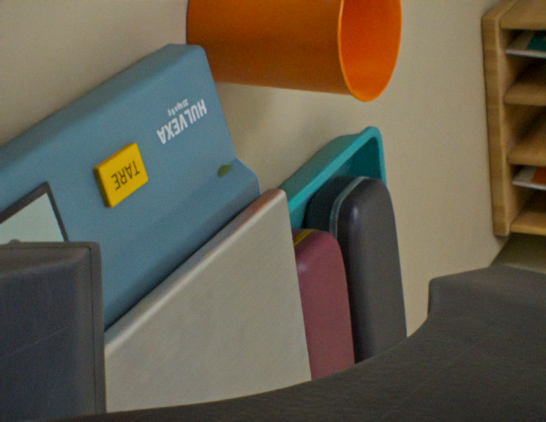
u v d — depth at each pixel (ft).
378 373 0.338
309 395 0.325
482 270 0.505
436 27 3.229
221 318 1.992
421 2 3.126
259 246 2.073
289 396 0.324
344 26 2.310
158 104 1.990
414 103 3.158
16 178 1.721
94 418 0.311
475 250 3.675
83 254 0.511
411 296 3.282
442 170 3.376
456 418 0.312
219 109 2.131
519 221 3.780
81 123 1.843
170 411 0.315
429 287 0.449
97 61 2.013
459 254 3.562
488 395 0.325
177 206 2.020
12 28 1.829
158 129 1.988
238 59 2.194
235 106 2.401
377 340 2.741
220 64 2.225
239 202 2.117
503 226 3.766
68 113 1.876
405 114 3.116
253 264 2.062
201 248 1.975
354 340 2.719
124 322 1.793
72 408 0.496
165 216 1.992
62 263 0.477
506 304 0.422
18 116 1.862
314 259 2.439
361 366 0.343
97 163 1.863
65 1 1.927
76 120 1.846
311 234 2.501
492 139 3.653
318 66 2.116
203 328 1.947
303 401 0.321
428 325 0.380
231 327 2.022
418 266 3.302
